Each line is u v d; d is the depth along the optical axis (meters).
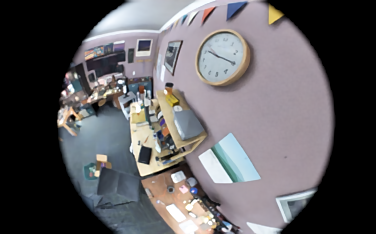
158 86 1.496
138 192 0.640
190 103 0.582
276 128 0.173
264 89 0.184
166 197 0.617
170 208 0.512
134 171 1.099
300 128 0.093
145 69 1.871
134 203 0.624
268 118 0.196
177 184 0.786
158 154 0.915
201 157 0.627
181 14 0.289
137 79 1.810
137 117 1.019
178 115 0.422
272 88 0.158
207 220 0.434
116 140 1.273
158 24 0.580
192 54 0.418
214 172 0.519
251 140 0.266
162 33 0.893
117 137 1.329
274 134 0.181
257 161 0.245
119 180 0.594
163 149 0.985
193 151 0.736
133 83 1.678
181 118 0.416
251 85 0.220
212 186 0.602
